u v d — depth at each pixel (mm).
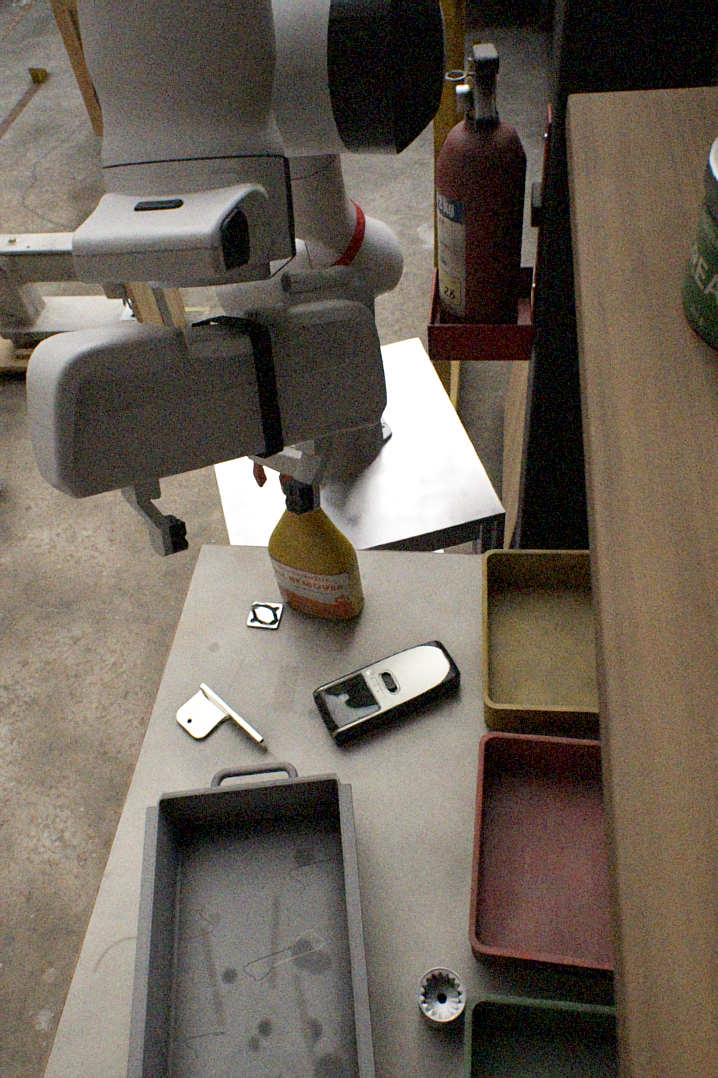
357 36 417
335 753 906
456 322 1170
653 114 451
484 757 855
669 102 457
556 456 1311
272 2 418
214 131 367
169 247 339
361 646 986
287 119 445
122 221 351
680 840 217
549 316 1108
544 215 1047
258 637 1010
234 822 868
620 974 205
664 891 210
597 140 440
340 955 778
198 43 352
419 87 437
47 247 2374
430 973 724
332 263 1065
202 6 348
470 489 1306
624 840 219
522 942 767
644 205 398
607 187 411
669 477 293
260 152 381
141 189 376
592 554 288
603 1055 707
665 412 313
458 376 2237
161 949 762
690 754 231
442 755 891
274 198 394
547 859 810
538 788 854
